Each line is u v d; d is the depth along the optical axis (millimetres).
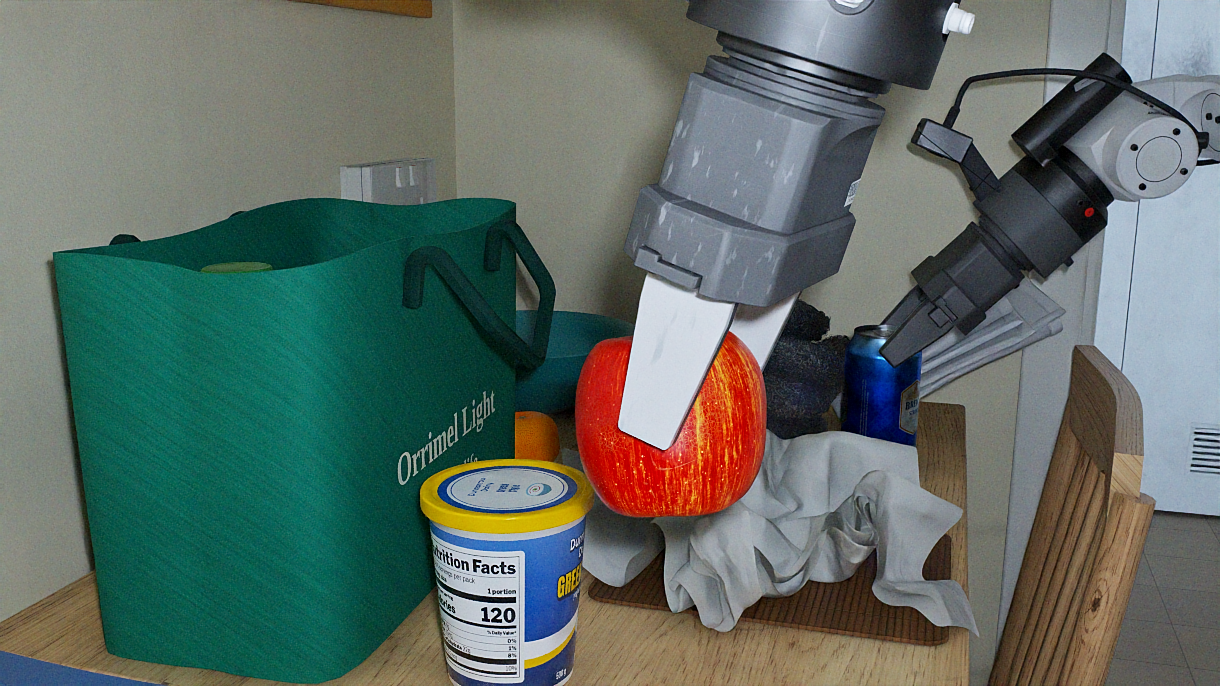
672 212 363
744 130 365
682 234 363
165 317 605
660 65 1260
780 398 1063
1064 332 1182
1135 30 2714
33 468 747
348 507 630
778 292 376
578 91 1293
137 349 608
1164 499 2921
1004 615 1264
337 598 631
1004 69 1159
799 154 360
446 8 1300
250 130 955
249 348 591
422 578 737
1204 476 2878
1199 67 2690
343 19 1086
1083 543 912
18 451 733
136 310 603
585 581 771
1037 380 1201
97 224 789
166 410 616
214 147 909
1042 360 1195
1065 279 1171
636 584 759
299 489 607
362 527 645
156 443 620
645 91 1271
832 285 1256
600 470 425
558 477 645
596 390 422
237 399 601
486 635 605
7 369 720
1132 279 2833
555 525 591
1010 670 1072
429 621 712
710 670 653
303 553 616
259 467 607
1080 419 1011
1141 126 859
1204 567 2595
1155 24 2698
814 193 378
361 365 628
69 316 616
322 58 1055
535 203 1337
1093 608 748
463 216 912
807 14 349
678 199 373
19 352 729
